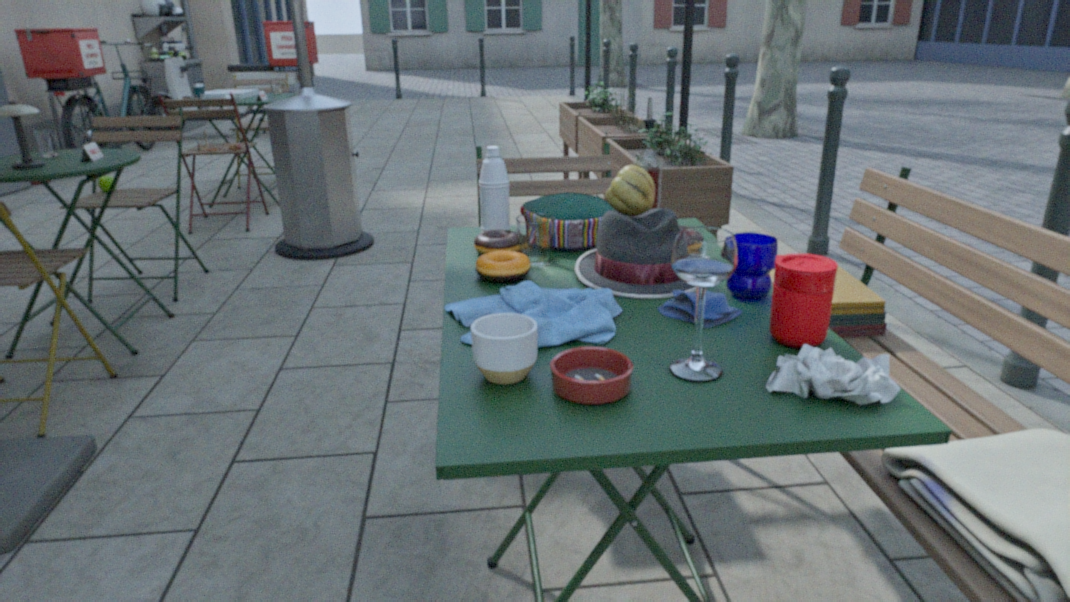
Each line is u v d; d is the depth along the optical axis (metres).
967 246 1.572
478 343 0.950
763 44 7.497
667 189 2.873
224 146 4.569
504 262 1.346
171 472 2.045
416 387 2.506
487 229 1.617
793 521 1.809
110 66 7.626
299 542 1.762
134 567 1.686
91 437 2.119
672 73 6.355
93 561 1.707
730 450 0.829
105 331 3.010
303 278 3.601
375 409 2.365
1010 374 2.436
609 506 1.876
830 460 2.054
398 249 4.039
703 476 1.993
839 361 0.927
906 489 1.148
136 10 8.307
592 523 1.813
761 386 0.960
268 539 1.774
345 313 3.156
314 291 3.420
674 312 1.201
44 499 1.870
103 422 2.312
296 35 3.694
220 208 5.016
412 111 10.389
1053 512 0.959
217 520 1.846
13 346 2.749
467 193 5.334
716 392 0.947
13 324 3.097
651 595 1.584
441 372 1.012
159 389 2.519
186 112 4.224
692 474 2.003
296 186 3.795
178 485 1.986
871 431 0.852
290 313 3.163
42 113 6.346
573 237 1.522
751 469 2.020
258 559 1.708
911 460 1.177
